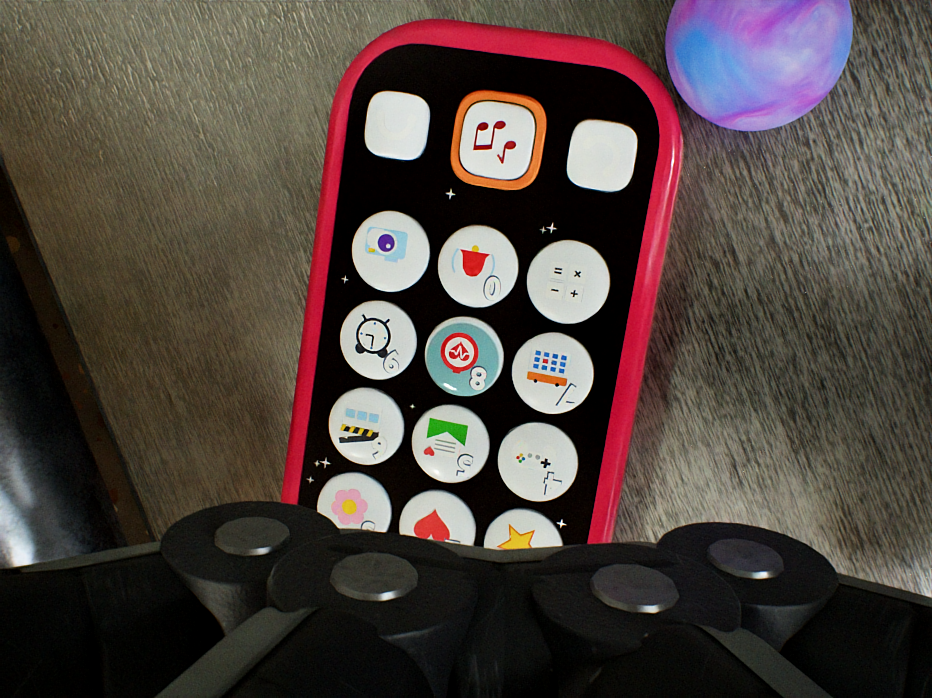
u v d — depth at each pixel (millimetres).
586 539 239
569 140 229
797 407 244
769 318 243
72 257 280
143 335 278
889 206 235
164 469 282
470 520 243
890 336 238
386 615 84
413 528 246
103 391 283
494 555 96
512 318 236
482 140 230
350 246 242
